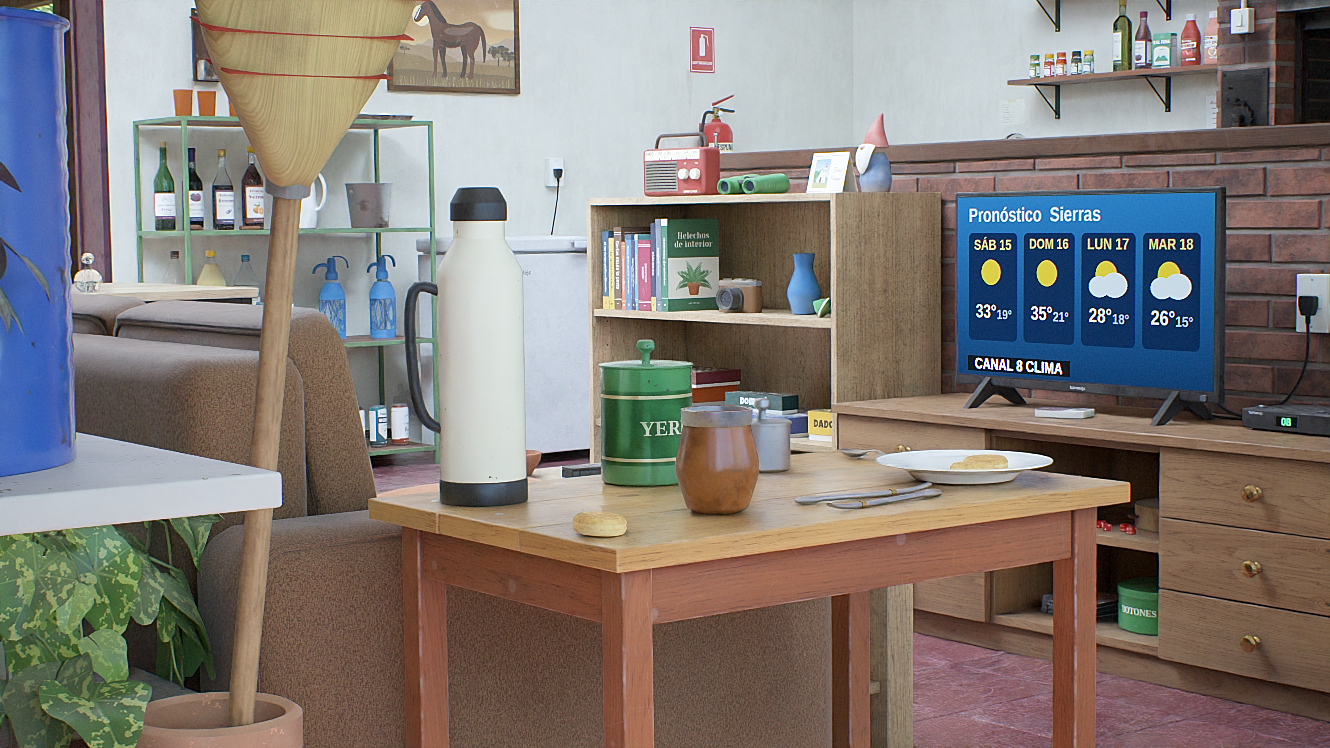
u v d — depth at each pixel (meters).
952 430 4.449
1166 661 4.063
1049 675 4.178
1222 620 3.910
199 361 2.283
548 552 1.894
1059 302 4.431
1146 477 4.531
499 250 2.082
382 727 2.250
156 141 7.646
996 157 4.863
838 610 2.515
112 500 1.043
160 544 2.329
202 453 2.271
